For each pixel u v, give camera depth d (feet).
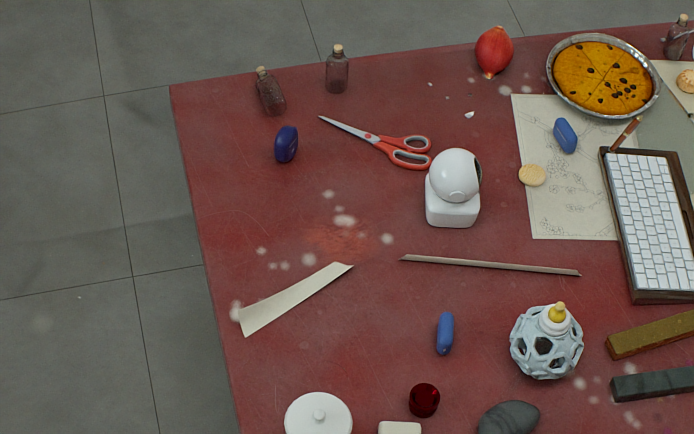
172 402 8.637
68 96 10.224
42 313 9.038
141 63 10.430
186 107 6.669
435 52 6.911
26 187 9.688
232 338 5.866
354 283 6.038
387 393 5.705
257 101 6.692
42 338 8.920
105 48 10.536
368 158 6.471
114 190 9.665
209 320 9.006
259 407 5.665
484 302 5.979
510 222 6.247
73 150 9.895
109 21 10.725
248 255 6.128
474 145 6.528
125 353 8.853
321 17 10.743
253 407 5.665
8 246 9.371
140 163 9.815
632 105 6.597
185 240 9.398
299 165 6.443
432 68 6.840
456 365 5.786
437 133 6.572
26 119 10.087
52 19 10.752
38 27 10.697
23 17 10.774
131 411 8.596
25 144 9.935
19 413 8.582
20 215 9.535
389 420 5.628
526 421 5.478
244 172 6.417
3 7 10.855
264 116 6.631
